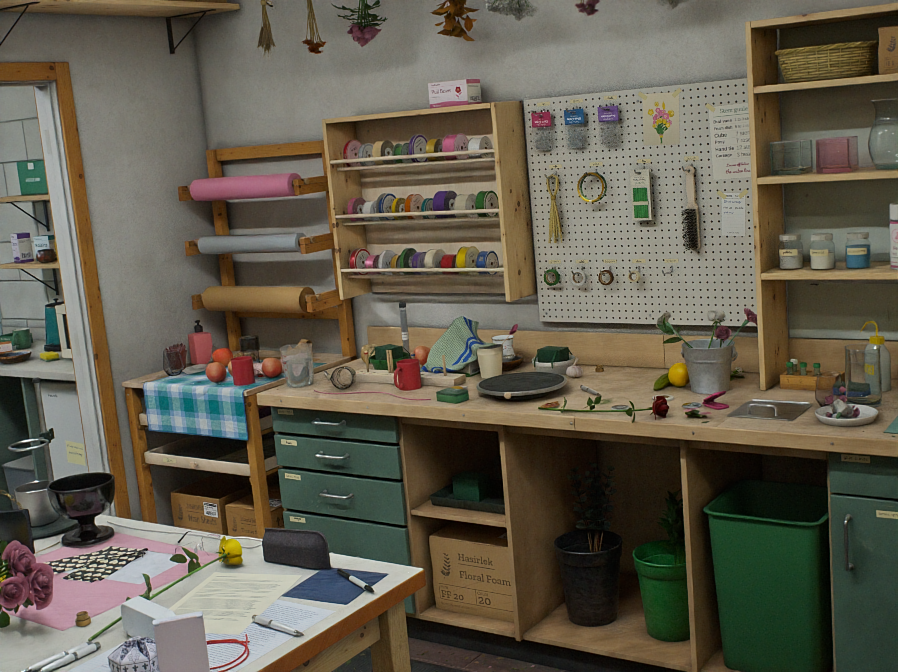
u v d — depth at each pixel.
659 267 4.058
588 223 4.177
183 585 2.543
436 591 4.204
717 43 3.835
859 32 3.571
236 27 4.957
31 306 6.081
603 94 4.052
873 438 3.097
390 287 4.744
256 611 2.365
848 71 3.432
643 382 3.956
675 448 4.172
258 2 4.865
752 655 3.520
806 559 3.354
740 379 3.878
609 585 3.929
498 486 4.254
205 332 4.983
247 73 4.971
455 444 4.341
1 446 5.695
